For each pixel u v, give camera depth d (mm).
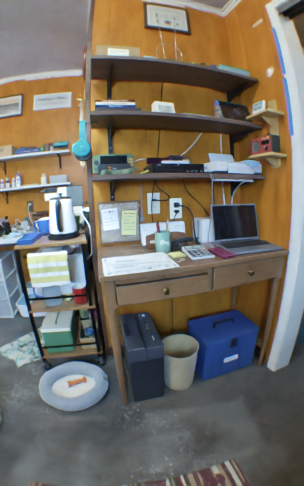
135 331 1038
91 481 521
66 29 1212
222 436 736
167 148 1195
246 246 1031
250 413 834
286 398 869
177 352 1180
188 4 1007
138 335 1006
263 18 780
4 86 1749
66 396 952
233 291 1419
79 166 2144
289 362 1126
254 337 1126
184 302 1410
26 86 1820
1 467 454
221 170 1050
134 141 1144
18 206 2058
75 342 1273
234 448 660
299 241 925
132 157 1074
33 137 1963
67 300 1188
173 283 854
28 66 1623
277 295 1092
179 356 1183
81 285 1219
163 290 848
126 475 569
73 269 1243
